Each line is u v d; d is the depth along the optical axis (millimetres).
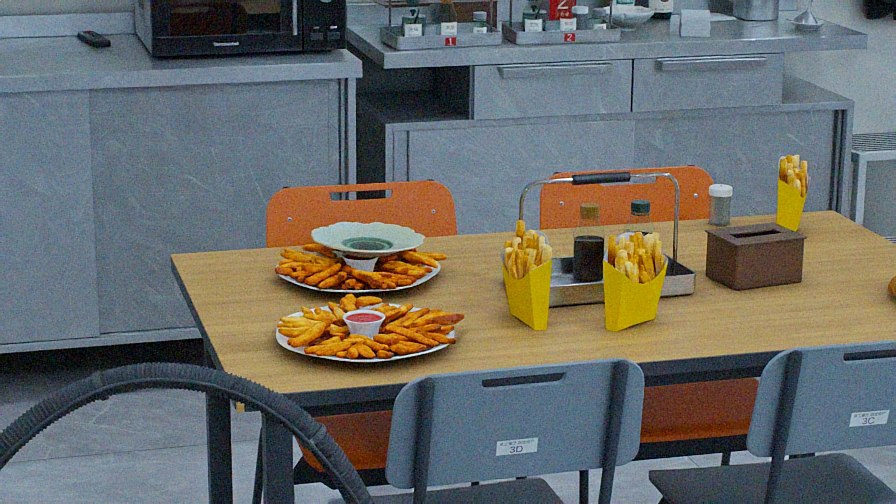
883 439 2756
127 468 4292
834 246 3391
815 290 3128
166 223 4653
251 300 3050
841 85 5617
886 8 5523
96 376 2202
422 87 5266
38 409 2191
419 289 3116
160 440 4460
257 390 2205
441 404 2542
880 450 4434
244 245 4723
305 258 3178
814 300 3074
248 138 4650
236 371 2718
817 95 5227
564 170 4984
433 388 2506
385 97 5149
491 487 3080
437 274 3201
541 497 3036
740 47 4989
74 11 4950
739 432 3370
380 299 2960
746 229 3190
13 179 4497
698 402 3475
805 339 2879
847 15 5560
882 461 4368
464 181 4916
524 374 2556
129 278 4666
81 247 4587
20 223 4530
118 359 5019
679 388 3547
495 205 4958
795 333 2907
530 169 4957
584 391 2598
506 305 3035
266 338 2864
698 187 3714
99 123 4540
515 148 4930
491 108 4856
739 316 2988
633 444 2668
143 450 4398
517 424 2594
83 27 4950
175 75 4501
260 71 4555
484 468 2616
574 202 3652
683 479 3115
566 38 4880
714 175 5134
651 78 4953
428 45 4787
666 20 5286
